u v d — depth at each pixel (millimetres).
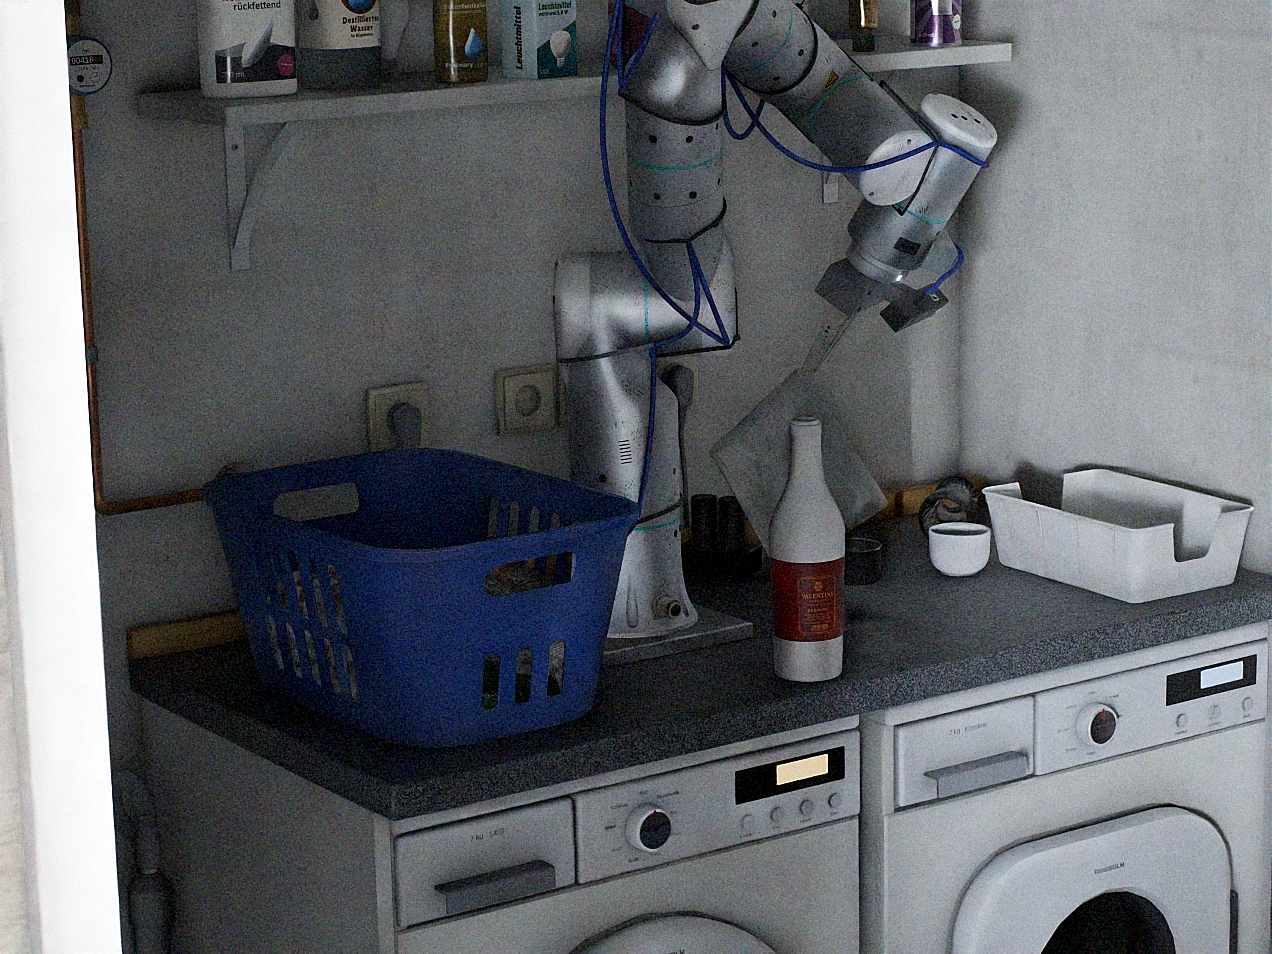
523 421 3805
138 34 3441
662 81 3258
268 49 3360
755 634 3548
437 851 3137
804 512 3312
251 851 3310
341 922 3158
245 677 3420
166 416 3537
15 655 1059
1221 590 3695
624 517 3173
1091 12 3895
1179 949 3706
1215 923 3729
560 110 3774
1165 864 3663
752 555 3853
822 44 3472
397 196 3663
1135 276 3896
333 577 3296
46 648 1058
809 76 3465
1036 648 3490
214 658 3500
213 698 3342
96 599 1065
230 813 3340
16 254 1028
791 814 3396
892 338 4131
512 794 3179
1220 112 3734
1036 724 3562
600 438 3454
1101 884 3607
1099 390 3981
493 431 3794
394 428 3694
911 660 3426
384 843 3081
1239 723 3753
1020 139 4039
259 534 3261
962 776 3469
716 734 3247
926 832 3493
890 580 3779
